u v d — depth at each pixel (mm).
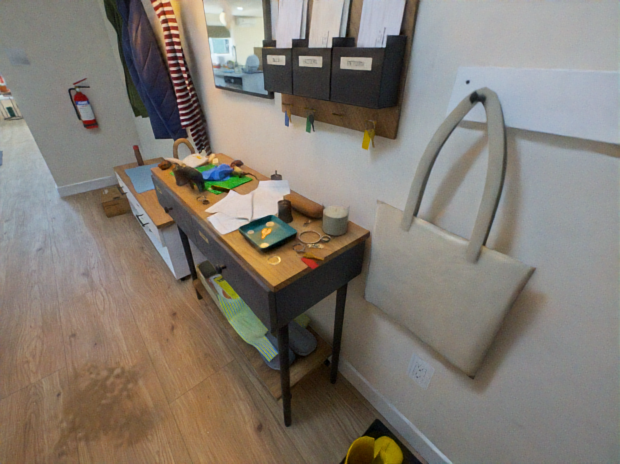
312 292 761
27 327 1474
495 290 550
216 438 1053
